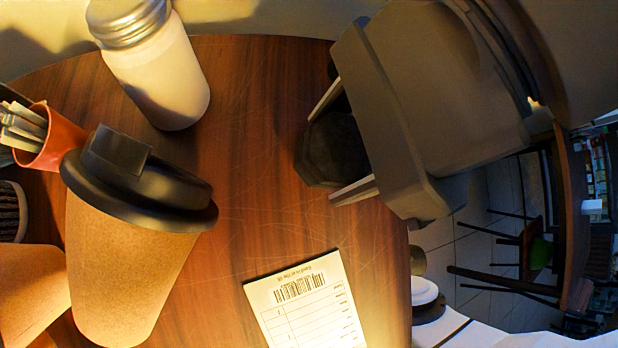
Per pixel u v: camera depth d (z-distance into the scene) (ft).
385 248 0.635
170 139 0.490
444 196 0.259
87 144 0.215
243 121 0.553
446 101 0.214
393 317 0.620
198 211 0.322
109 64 0.228
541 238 2.782
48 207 0.350
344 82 0.342
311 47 0.642
